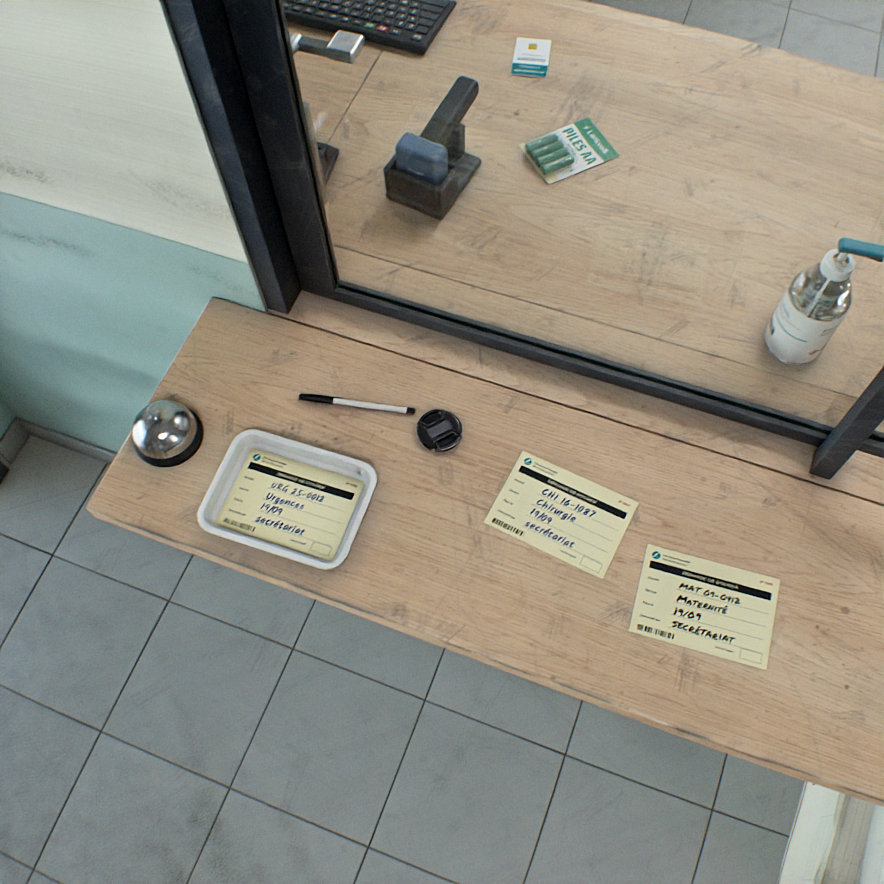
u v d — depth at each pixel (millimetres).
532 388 1100
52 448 2130
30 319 1502
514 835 1721
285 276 1113
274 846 1727
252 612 1934
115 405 1735
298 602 1940
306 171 950
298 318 1158
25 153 1039
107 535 2026
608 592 983
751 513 1017
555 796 1749
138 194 1030
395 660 1877
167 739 1824
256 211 982
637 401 1086
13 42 858
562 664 950
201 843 1733
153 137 921
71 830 1749
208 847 1730
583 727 1805
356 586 996
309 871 1705
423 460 1062
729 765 1761
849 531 1003
